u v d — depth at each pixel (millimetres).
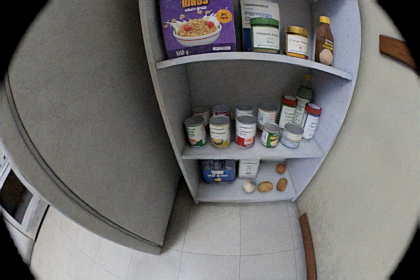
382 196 121
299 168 635
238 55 255
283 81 507
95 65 206
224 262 485
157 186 575
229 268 457
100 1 102
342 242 227
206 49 278
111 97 294
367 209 168
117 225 308
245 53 250
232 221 662
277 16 254
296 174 667
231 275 426
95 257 410
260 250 509
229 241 573
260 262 458
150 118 525
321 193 444
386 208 93
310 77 402
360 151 237
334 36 205
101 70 232
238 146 507
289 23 318
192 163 659
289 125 468
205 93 595
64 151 156
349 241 195
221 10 203
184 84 519
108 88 275
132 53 340
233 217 680
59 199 126
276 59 246
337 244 248
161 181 618
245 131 445
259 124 552
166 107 367
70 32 85
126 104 366
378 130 156
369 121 190
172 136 427
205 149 510
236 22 362
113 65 271
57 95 121
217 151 495
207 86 571
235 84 552
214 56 262
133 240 341
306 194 576
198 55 263
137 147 440
